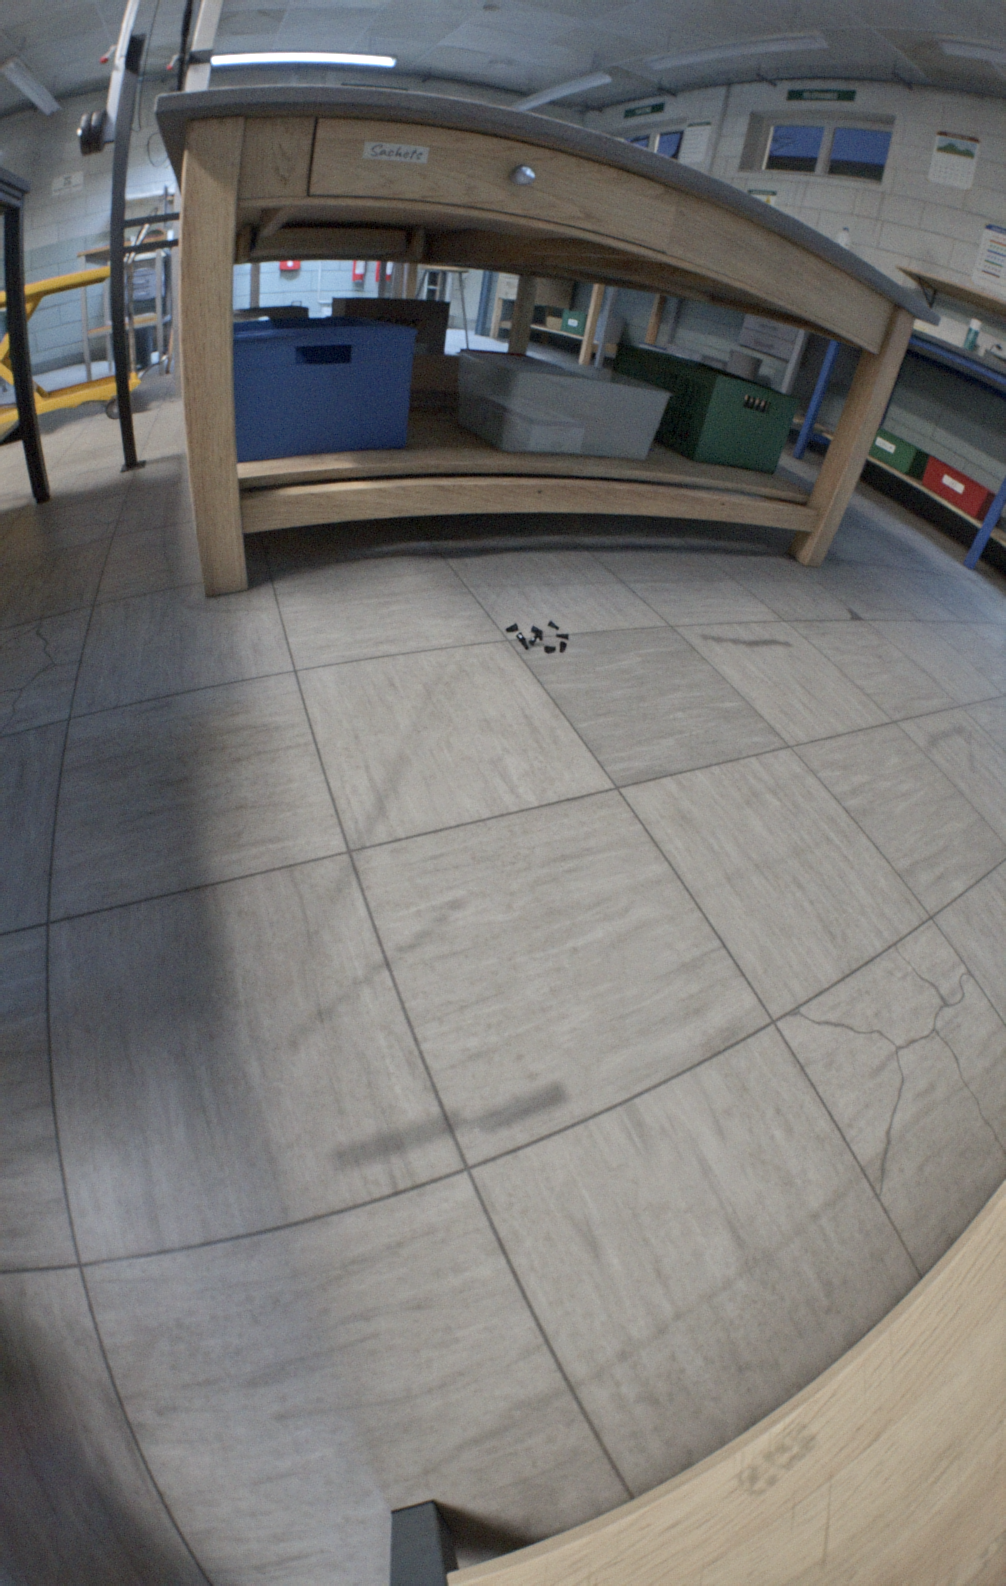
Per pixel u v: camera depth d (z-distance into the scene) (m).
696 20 1.123
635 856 0.597
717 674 0.858
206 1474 0.196
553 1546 0.133
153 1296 0.278
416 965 0.486
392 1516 0.194
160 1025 0.412
